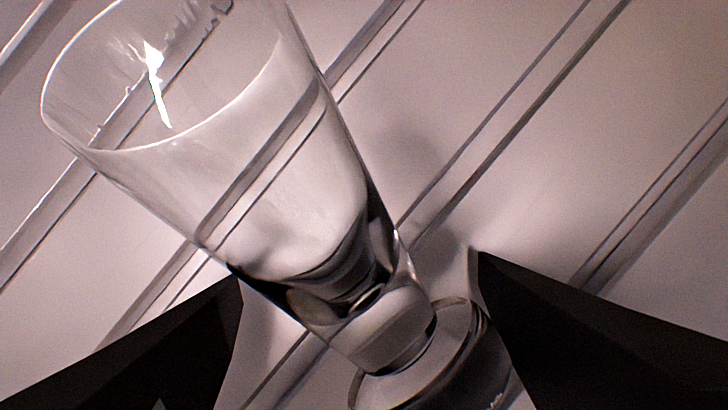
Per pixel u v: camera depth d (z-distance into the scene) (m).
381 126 0.122
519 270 0.082
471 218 0.117
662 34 0.114
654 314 0.110
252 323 0.122
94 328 0.128
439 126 0.120
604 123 0.114
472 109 0.119
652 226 0.114
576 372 0.062
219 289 0.089
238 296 0.100
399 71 0.122
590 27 0.128
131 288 0.127
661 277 0.110
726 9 0.112
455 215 0.117
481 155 0.129
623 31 0.115
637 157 0.113
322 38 0.125
